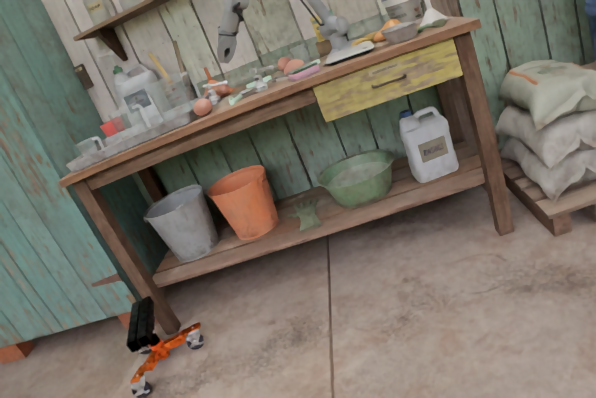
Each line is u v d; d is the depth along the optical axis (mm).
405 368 1257
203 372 1572
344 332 1501
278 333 1628
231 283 2100
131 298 1887
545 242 1505
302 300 1765
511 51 1912
